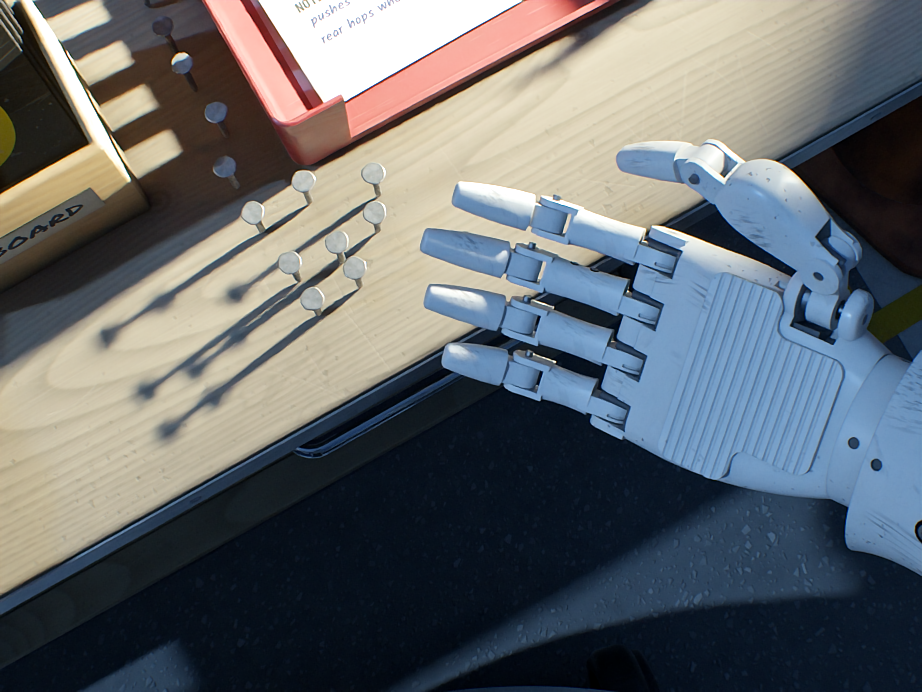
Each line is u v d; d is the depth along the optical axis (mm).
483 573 1331
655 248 481
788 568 1330
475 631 1320
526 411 1360
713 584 1327
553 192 592
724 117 598
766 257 1389
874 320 1374
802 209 420
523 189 592
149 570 1134
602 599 1325
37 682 1311
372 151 596
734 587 1327
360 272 552
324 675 1312
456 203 488
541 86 601
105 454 571
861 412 421
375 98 596
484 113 599
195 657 1316
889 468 400
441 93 594
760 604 1323
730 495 1344
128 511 567
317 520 1341
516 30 602
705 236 983
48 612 1128
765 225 425
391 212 590
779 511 1340
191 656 1316
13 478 569
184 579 1330
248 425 573
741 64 603
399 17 600
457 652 1316
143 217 591
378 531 1339
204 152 596
